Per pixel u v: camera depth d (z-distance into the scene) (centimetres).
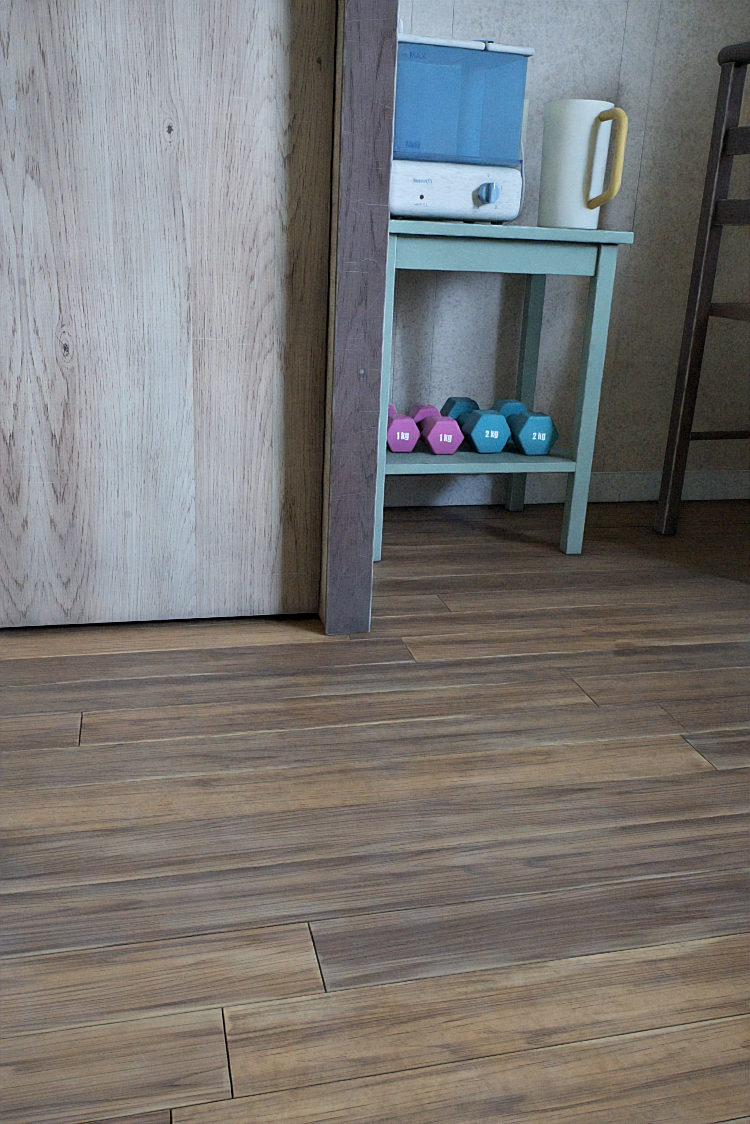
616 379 211.8
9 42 113.1
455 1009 74.3
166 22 116.2
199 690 122.9
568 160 161.9
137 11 115.1
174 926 81.6
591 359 170.7
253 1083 67.1
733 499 228.2
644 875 91.1
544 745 113.6
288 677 127.6
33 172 118.0
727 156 175.0
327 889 87.1
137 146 119.8
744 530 203.7
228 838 93.6
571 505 179.4
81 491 132.0
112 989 74.7
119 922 81.8
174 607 140.6
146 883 86.8
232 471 136.0
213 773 104.5
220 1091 66.4
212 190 123.5
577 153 161.3
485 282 197.9
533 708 122.4
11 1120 63.5
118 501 133.6
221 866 89.5
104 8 114.2
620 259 203.1
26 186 118.4
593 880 90.1
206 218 124.4
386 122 120.0
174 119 119.8
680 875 91.6
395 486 206.6
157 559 137.6
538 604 157.1
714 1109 66.8
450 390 203.7
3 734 110.3
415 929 82.7
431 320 197.9
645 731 118.0
